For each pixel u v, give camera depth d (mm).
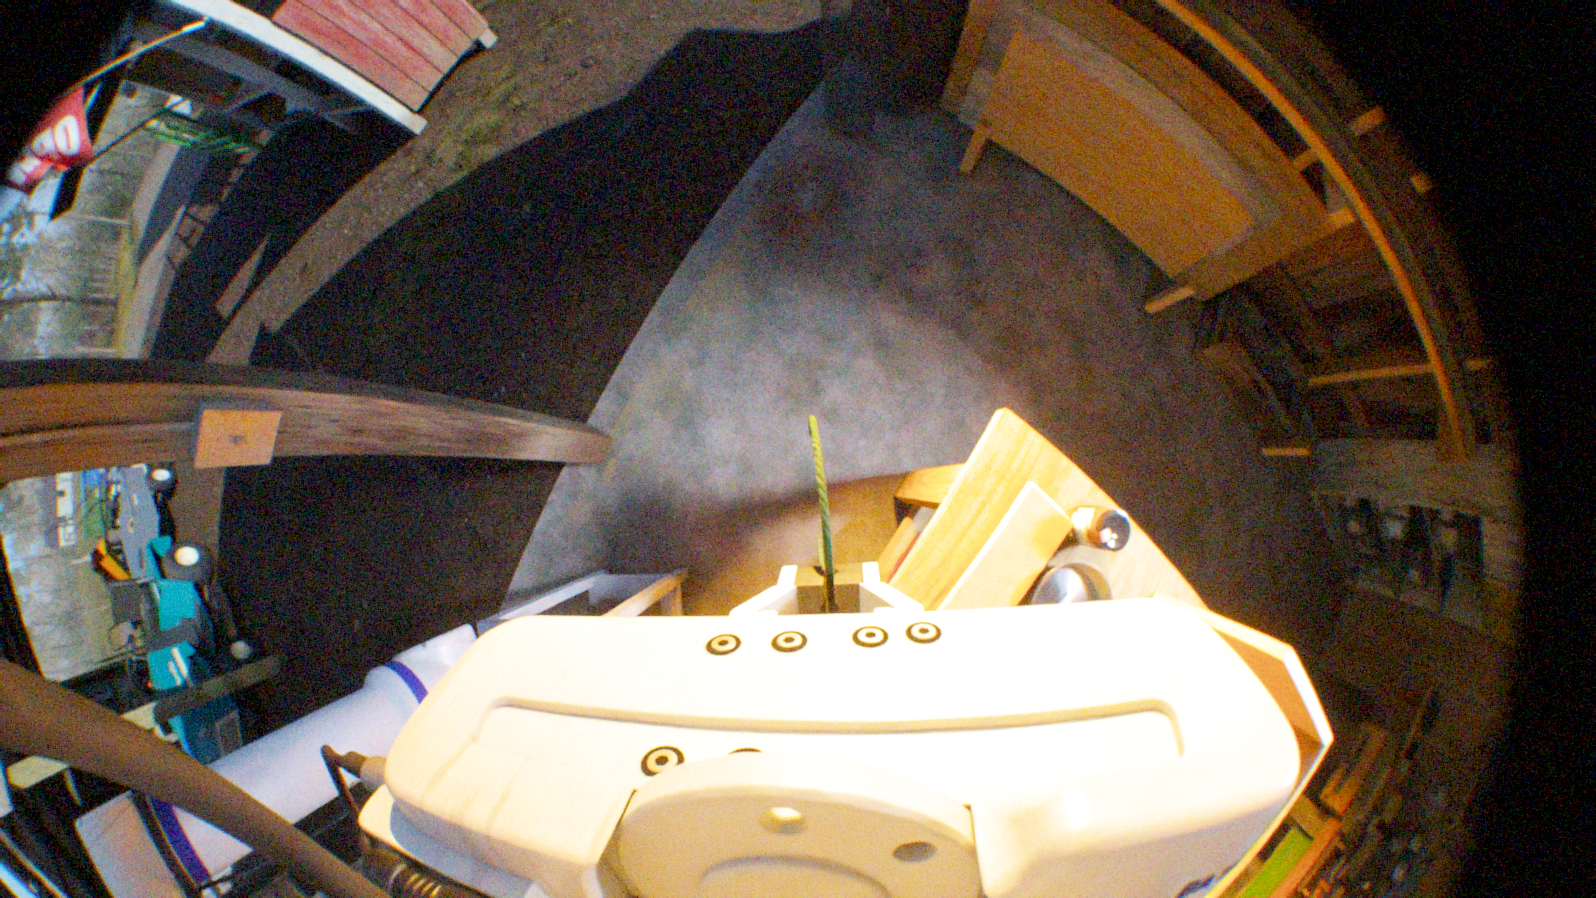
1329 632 900
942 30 670
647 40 1149
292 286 1741
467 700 99
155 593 1779
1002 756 64
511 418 943
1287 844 532
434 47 1010
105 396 152
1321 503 809
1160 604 80
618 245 1369
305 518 1919
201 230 2053
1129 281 1011
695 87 1186
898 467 1326
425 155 1432
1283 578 990
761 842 57
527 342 1496
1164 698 58
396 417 631
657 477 1479
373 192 1521
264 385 374
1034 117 775
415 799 72
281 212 1696
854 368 1300
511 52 1244
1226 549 1074
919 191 1132
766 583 1468
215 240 1972
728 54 1122
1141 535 521
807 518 1408
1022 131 863
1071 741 62
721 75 1155
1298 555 946
